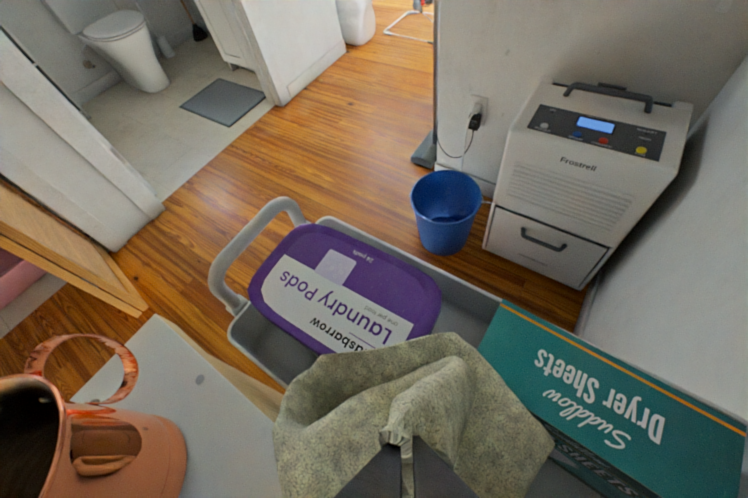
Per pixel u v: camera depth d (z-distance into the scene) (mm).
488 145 1285
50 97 1212
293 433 212
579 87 841
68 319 1423
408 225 1454
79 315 1427
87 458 160
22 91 1148
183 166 1927
